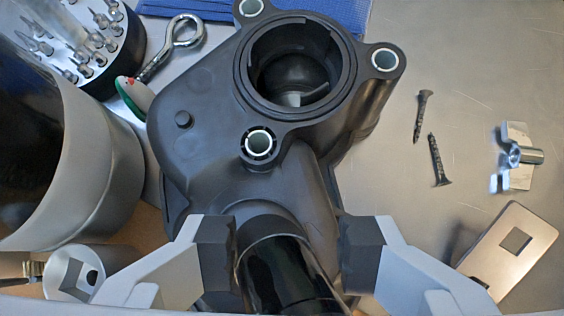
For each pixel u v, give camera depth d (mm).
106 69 194
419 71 184
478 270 149
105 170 156
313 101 123
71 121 131
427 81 183
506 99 174
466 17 185
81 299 149
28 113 107
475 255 148
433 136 174
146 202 196
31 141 109
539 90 171
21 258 193
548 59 173
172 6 212
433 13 189
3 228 116
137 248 189
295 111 123
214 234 88
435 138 177
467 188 170
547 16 176
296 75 179
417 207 173
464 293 60
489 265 147
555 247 157
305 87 188
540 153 155
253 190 129
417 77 184
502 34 180
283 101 194
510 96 174
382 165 179
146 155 203
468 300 58
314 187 127
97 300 66
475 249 148
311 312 78
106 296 67
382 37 191
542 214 161
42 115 114
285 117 122
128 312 53
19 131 103
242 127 128
